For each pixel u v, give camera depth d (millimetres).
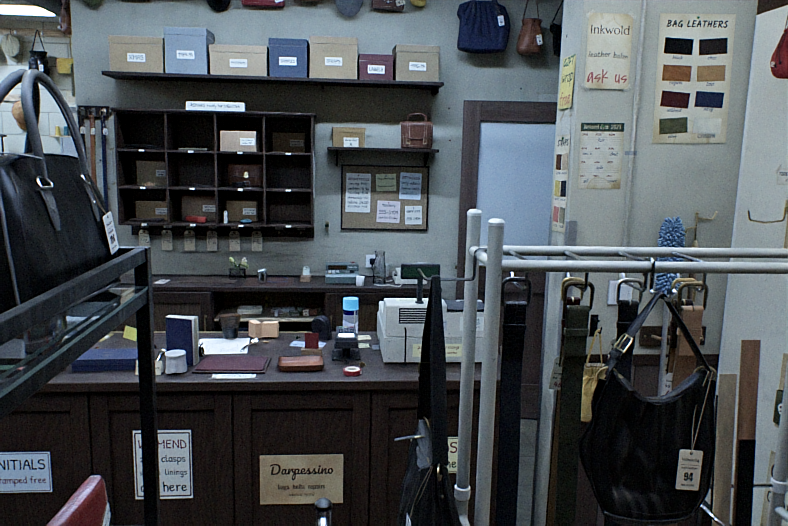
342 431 2411
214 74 3907
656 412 953
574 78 2244
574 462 1094
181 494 2399
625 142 2256
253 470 2407
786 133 2047
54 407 2295
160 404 2324
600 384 954
